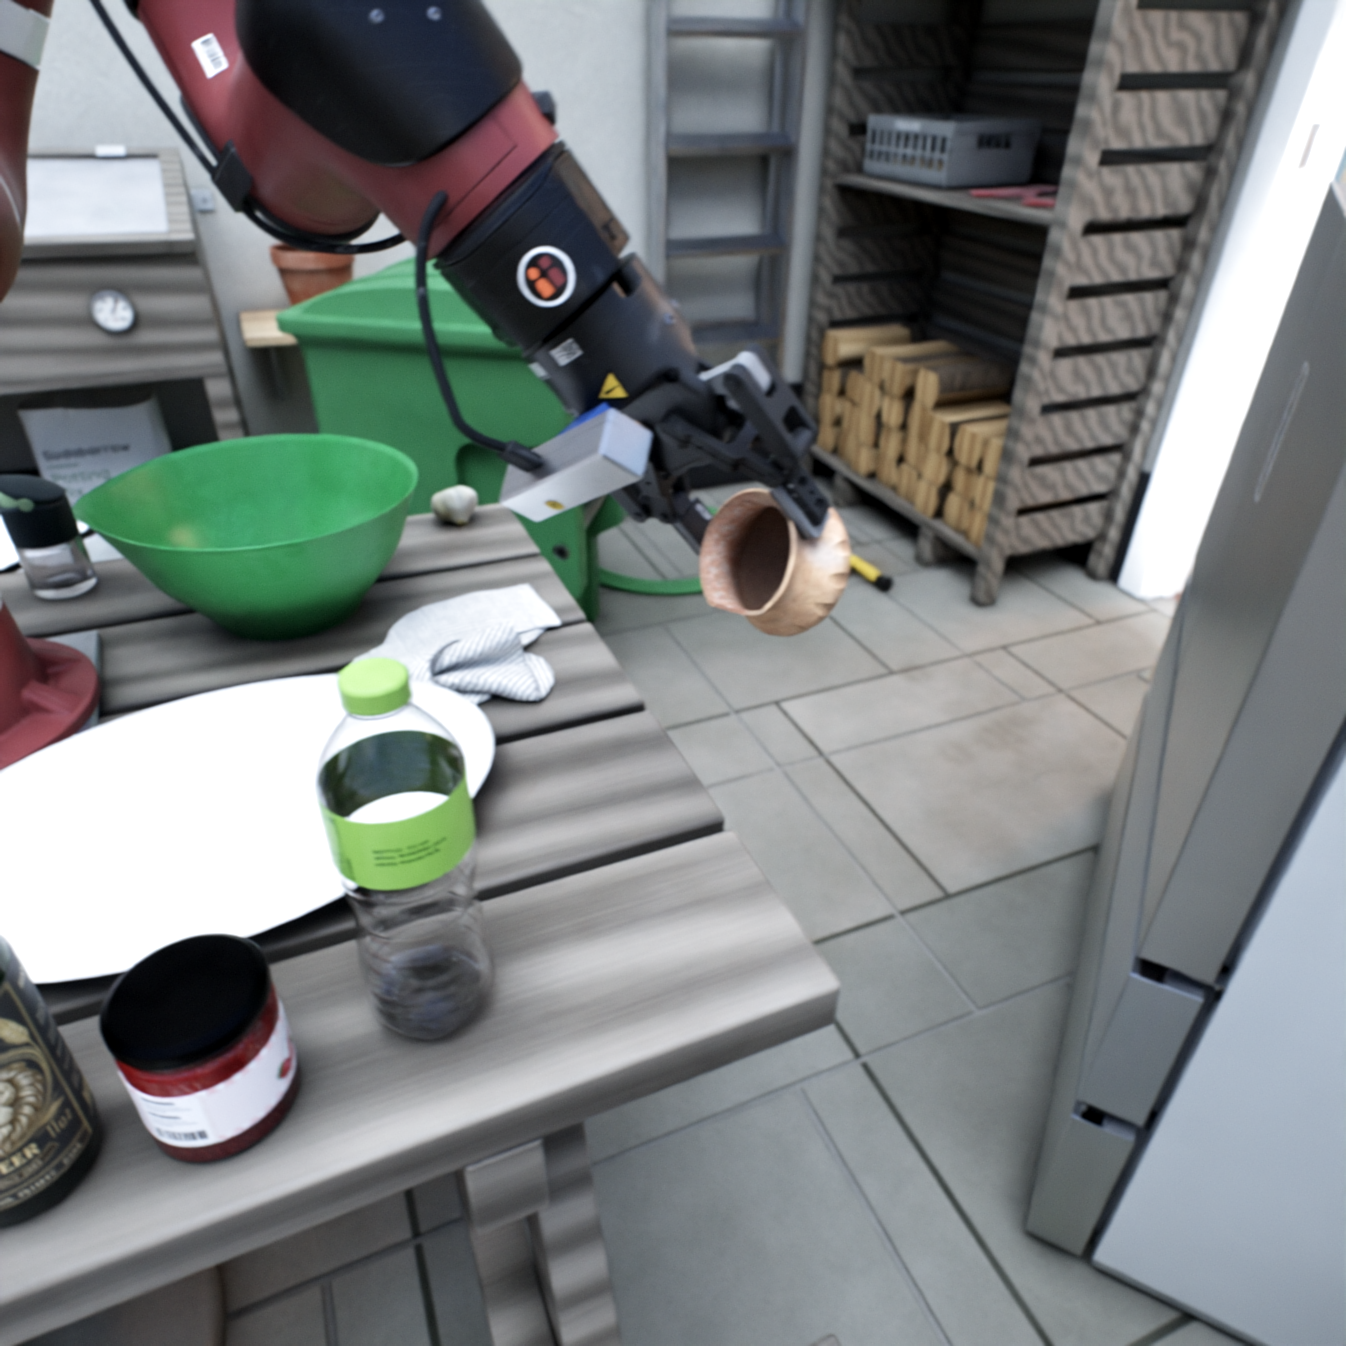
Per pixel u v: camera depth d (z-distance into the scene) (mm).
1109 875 1309
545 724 704
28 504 801
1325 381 755
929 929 1489
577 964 517
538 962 517
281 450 885
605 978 509
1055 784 1792
